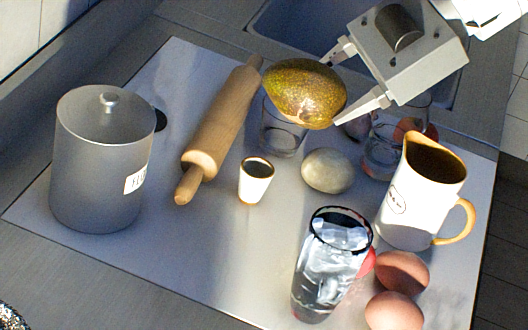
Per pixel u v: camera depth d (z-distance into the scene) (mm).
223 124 1230
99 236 1072
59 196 1051
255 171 1192
